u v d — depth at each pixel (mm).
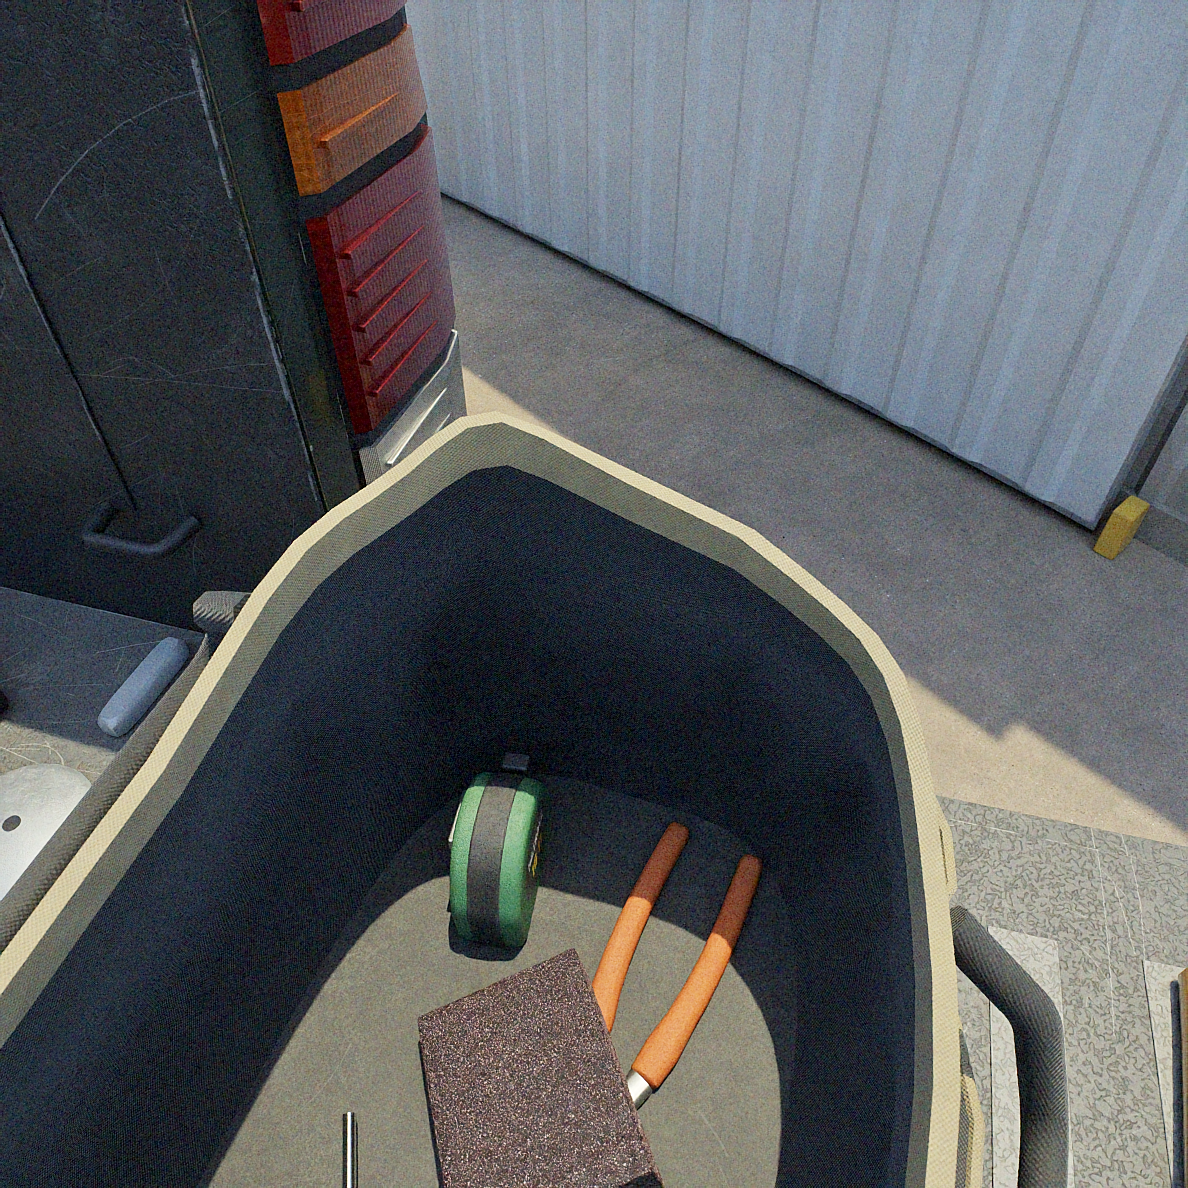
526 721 465
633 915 415
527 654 435
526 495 318
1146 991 409
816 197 2112
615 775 472
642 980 404
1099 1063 386
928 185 1880
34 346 435
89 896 224
